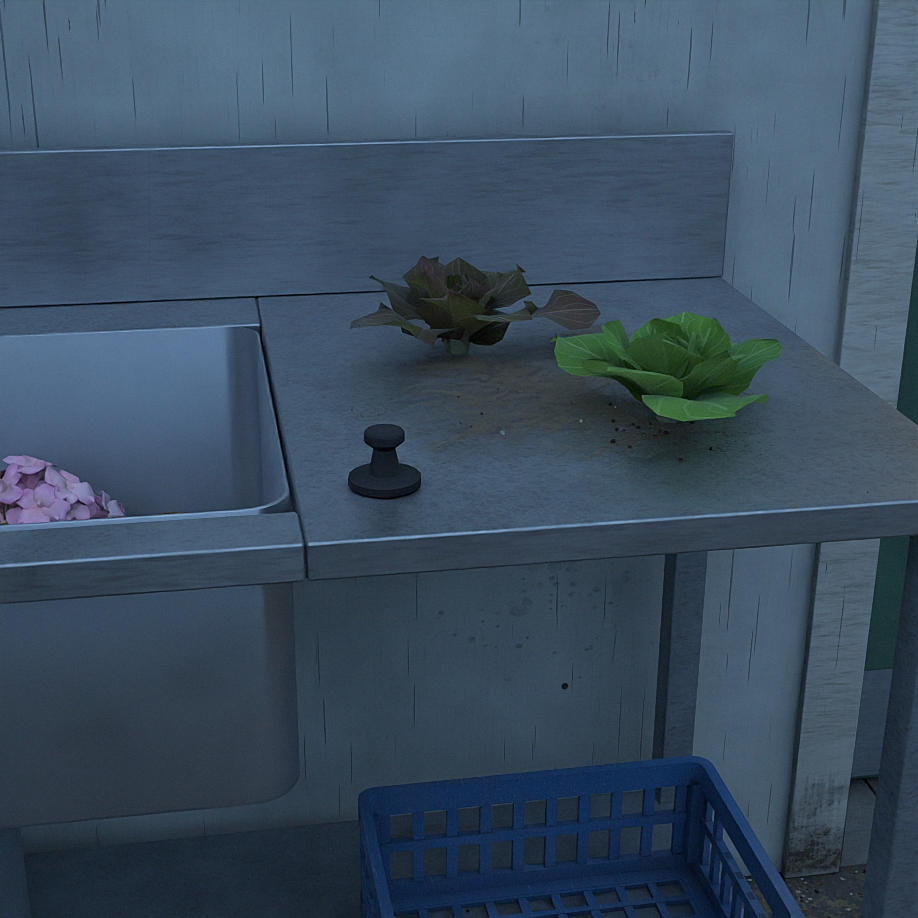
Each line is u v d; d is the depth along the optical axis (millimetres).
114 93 1497
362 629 1774
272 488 1285
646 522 1034
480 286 1364
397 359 1363
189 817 1828
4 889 1530
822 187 1670
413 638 1791
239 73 1511
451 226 1563
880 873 1221
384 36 1523
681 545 1045
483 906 1655
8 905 1538
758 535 1053
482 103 1566
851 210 1686
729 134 1580
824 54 1613
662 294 1574
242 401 1484
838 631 1882
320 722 1811
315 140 1550
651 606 1834
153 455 1493
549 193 1568
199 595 1061
